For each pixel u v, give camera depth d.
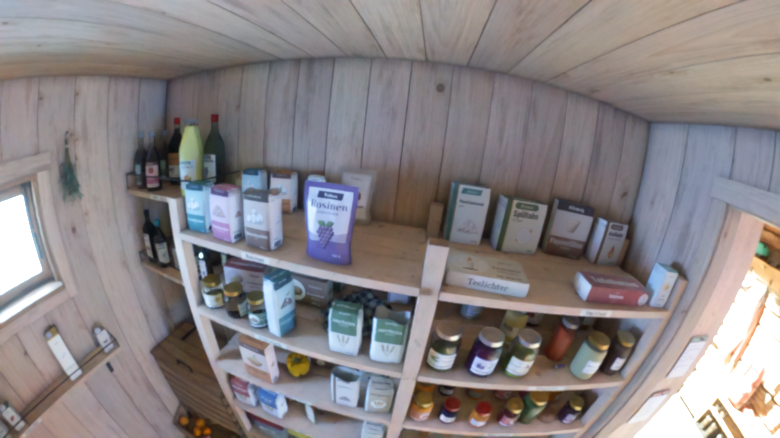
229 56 0.709
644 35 0.227
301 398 0.772
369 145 0.868
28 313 0.316
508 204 0.741
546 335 0.803
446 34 0.505
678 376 0.547
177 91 0.918
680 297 0.445
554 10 0.286
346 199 0.573
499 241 0.779
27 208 0.358
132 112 0.769
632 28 0.229
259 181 0.886
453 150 0.827
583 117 0.706
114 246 0.788
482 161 0.825
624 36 0.262
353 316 0.641
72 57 0.298
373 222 0.921
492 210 0.863
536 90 0.715
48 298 0.412
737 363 0.843
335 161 0.904
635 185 0.726
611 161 0.726
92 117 0.572
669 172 0.560
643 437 1.131
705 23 0.109
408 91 0.792
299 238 0.721
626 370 0.559
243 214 0.653
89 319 0.627
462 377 0.634
